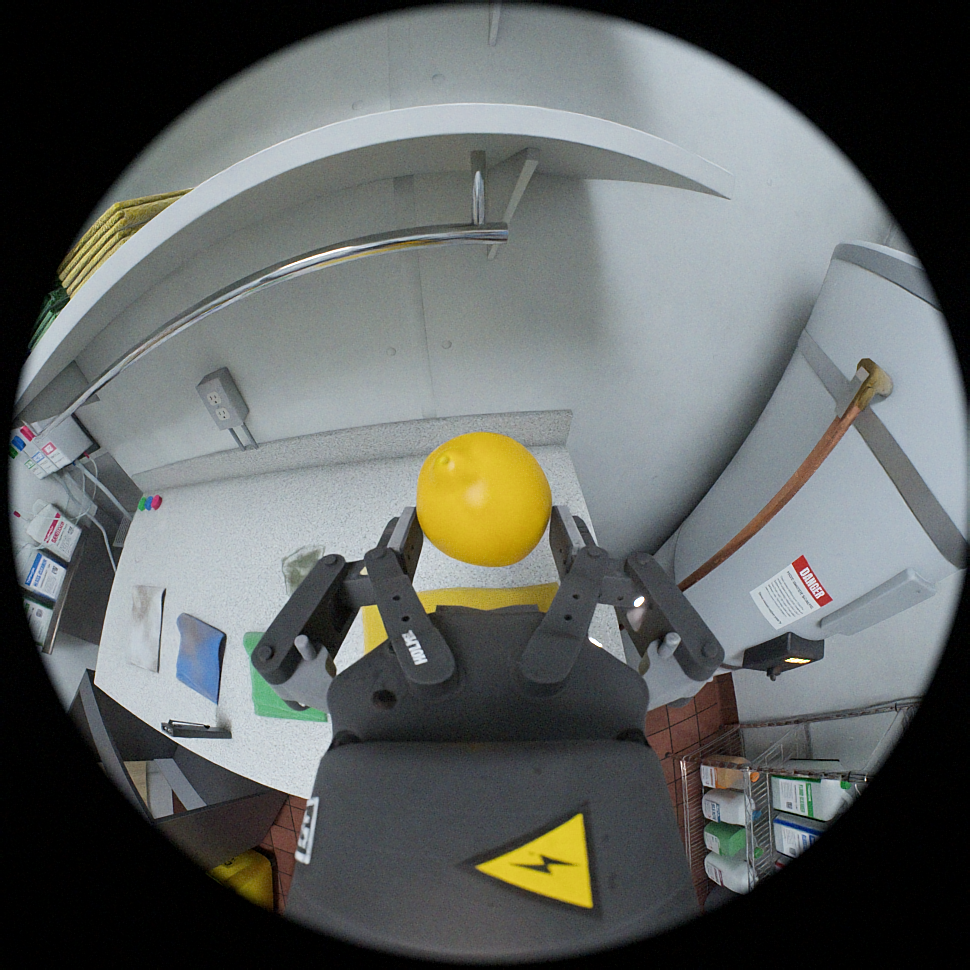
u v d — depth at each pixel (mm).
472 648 77
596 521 962
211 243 188
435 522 127
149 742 336
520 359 490
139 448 437
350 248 159
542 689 59
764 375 520
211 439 498
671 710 959
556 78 116
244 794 462
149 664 266
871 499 160
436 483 121
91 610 383
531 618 87
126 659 247
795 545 301
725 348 470
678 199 249
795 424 302
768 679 678
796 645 301
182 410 415
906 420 96
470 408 563
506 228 165
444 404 548
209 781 432
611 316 431
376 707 57
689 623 76
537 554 497
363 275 339
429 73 106
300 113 109
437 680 59
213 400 391
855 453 181
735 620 444
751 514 412
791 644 306
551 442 630
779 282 319
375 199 251
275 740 274
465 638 80
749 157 142
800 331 400
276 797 512
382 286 359
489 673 69
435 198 267
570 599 86
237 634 375
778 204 189
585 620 78
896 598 122
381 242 161
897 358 90
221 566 448
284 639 70
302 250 281
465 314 416
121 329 211
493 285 383
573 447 676
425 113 61
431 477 124
